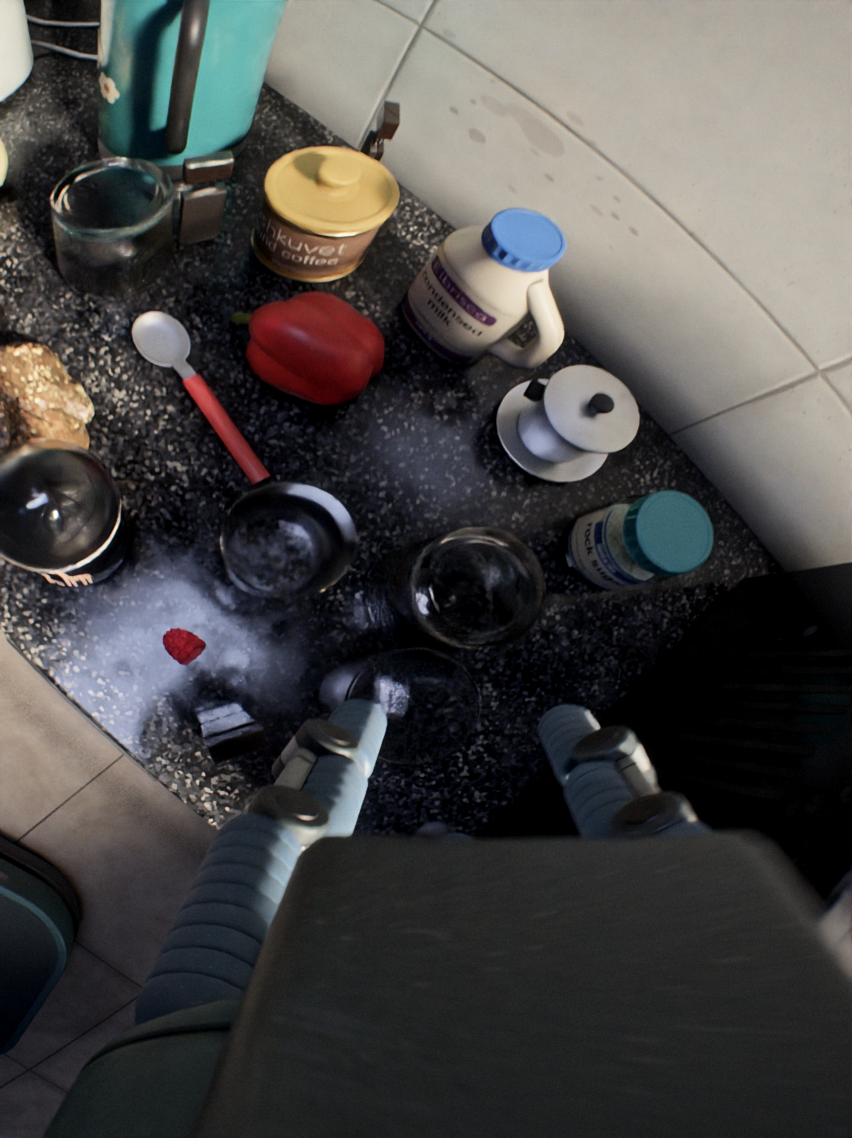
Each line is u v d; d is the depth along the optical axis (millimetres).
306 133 526
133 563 444
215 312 482
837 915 224
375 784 469
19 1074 966
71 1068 1008
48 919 864
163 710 436
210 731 393
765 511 588
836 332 399
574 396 481
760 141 323
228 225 494
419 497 507
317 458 490
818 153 303
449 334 490
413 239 538
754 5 240
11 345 418
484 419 531
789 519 572
